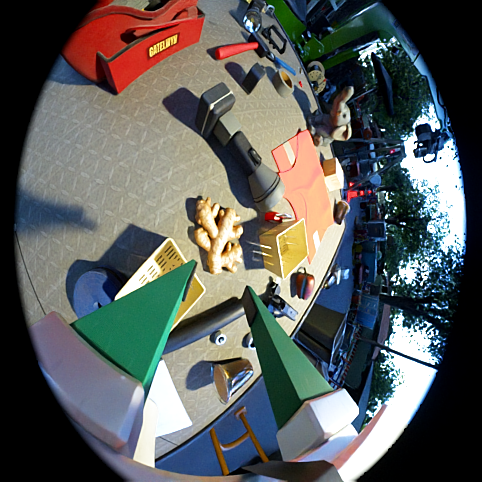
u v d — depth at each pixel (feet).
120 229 0.657
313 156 1.643
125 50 0.358
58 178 0.371
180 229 0.874
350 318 13.937
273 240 1.018
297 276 1.496
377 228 11.407
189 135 0.885
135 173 0.700
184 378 0.841
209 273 0.984
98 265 0.566
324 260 1.982
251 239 1.180
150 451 0.322
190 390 0.858
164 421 0.667
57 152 0.342
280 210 1.372
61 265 0.396
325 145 1.826
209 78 0.939
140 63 0.527
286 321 1.477
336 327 4.153
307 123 1.762
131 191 0.692
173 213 0.848
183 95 0.835
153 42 0.482
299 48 3.727
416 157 3.571
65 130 0.359
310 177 1.647
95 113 0.486
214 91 0.674
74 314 0.426
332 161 1.800
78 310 0.375
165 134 0.792
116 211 0.641
